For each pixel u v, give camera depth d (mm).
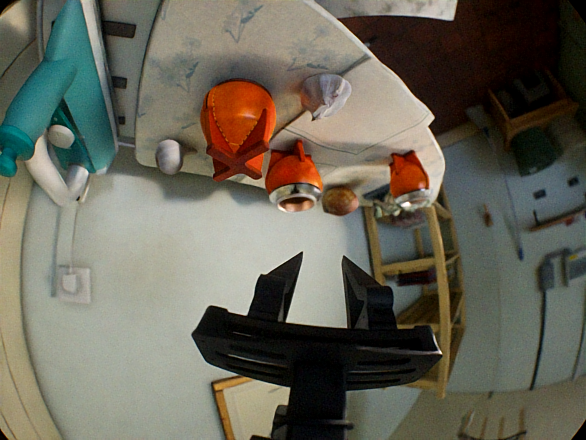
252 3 109
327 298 827
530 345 667
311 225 876
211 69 175
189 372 428
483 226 1249
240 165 198
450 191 1514
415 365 86
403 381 97
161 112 219
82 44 72
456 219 1459
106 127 189
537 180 820
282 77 202
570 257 502
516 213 999
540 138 612
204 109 174
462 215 1414
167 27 111
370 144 349
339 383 80
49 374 162
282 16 126
